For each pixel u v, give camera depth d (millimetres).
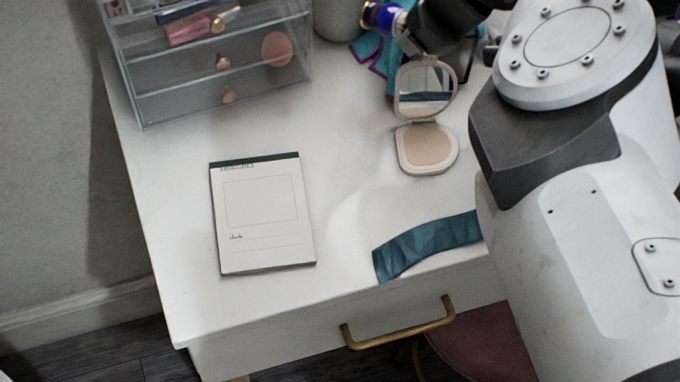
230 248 822
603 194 337
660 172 405
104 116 1090
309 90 915
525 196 362
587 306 311
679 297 295
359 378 1564
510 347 1087
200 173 871
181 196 859
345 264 819
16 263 1348
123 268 1466
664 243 315
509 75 382
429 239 828
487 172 372
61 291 1474
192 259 826
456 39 706
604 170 347
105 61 941
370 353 1586
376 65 924
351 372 1570
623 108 367
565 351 314
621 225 324
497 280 900
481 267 851
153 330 1619
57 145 1114
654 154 395
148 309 1606
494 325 1096
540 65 374
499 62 391
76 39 957
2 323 1489
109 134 1125
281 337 862
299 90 916
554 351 321
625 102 365
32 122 1060
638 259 310
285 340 873
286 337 866
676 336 284
